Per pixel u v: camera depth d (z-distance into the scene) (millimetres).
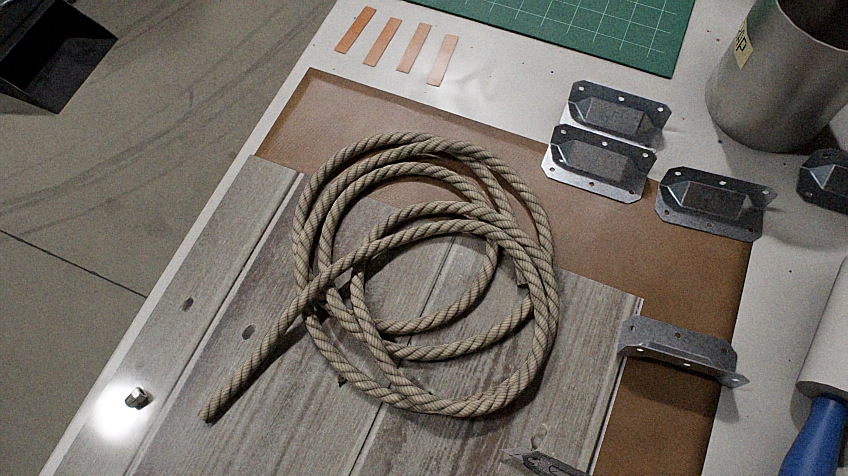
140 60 1708
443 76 519
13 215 1508
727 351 410
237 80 1663
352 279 431
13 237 1481
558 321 424
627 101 474
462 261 446
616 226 454
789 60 397
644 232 451
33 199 1525
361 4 558
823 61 382
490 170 478
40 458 1254
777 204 457
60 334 1370
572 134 464
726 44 525
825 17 455
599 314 425
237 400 408
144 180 1537
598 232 452
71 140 1599
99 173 1551
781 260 438
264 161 488
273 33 1731
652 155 447
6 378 1330
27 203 1521
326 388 410
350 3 559
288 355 420
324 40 541
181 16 1774
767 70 416
